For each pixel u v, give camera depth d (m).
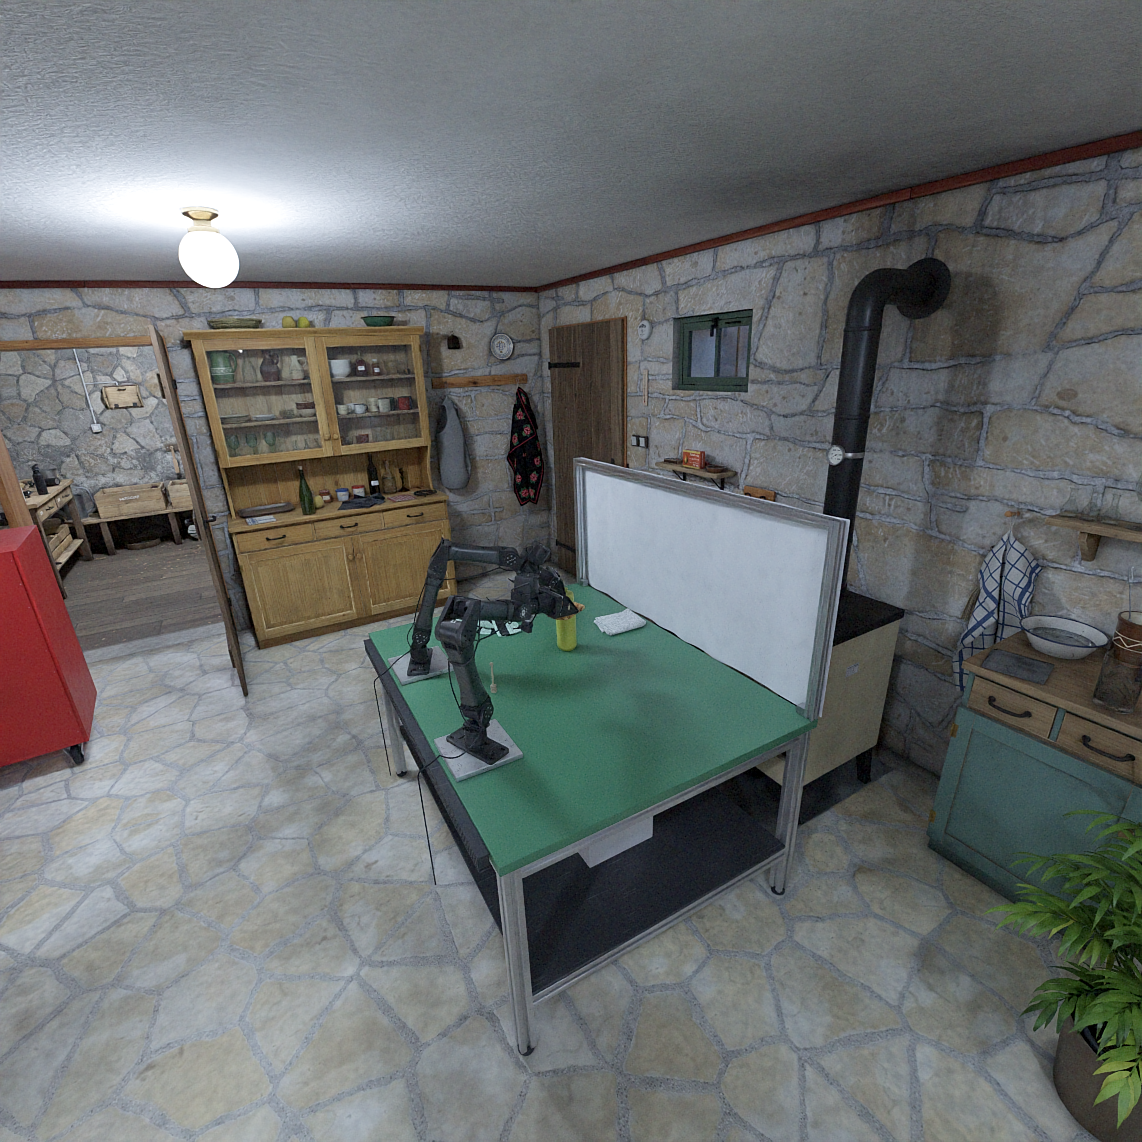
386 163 1.631
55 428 5.859
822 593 1.556
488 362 4.485
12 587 2.378
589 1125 1.351
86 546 5.836
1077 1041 1.258
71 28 0.902
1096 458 1.761
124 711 3.155
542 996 1.462
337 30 0.967
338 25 0.953
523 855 1.262
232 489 3.823
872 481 2.437
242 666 3.467
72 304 3.176
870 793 2.361
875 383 2.337
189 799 2.476
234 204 1.938
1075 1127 1.285
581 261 3.403
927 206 2.025
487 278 3.921
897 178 1.932
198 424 3.650
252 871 2.102
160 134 1.339
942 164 1.788
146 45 0.970
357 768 2.641
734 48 1.080
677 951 1.760
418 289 4.051
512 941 1.337
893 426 2.308
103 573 5.474
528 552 1.998
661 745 1.607
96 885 2.053
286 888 2.028
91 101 1.152
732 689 1.863
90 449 6.053
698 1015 1.580
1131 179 1.555
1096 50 1.086
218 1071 1.478
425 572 4.207
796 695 1.758
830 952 1.732
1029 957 1.677
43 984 1.703
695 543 2.032
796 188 2.031
